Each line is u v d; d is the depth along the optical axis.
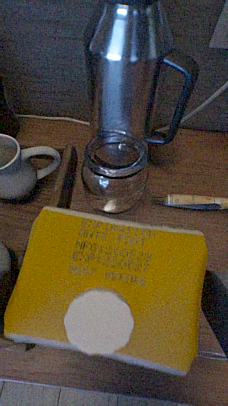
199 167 0.439
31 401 0.925
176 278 0.093
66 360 0.309
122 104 0.295
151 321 0.089
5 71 0.409
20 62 0.391
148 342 0.087
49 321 0.090
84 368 0.306
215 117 0.451
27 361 0.309
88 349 0.079
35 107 0.477
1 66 0.402
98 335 0.079
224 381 0.300
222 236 0.383
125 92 0.279
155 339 0.087
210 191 0.418
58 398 0.930
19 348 0.279
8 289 0.103
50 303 0.091
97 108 0.317
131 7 0.217
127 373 0.304
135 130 0.340
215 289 0.095
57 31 0.341
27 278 0.094
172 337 0.087
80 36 0.344
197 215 0.398
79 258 0.096
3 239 0.373
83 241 0.099
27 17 0.329
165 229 0.101
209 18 0.307
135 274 0.094
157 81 0.280
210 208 0.390
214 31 0.315
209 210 0.402
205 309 0.104
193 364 0.308
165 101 0.431
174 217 0.396
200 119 0.459
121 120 0.319
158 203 0.400
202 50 0.343
